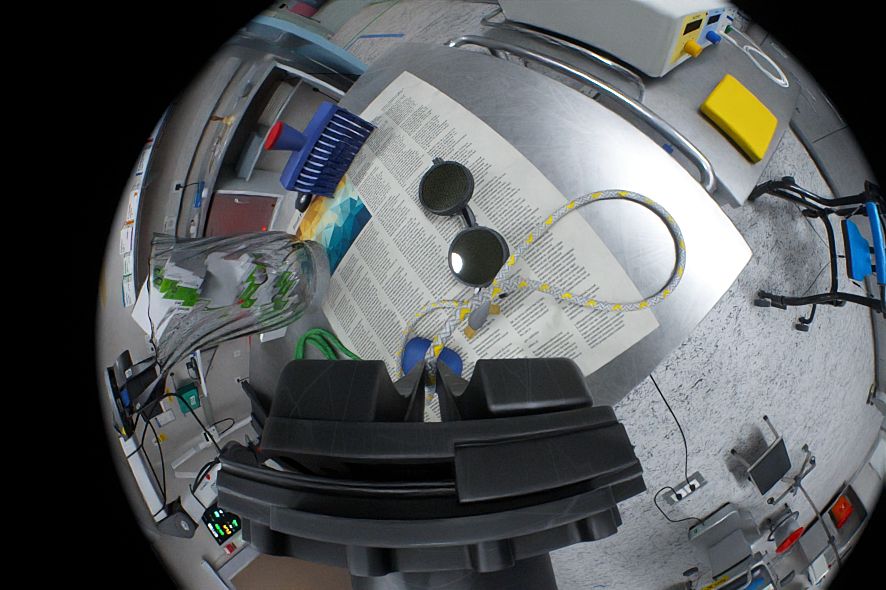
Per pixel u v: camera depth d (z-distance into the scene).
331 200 0.247
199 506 0.152
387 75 0.185
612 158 0.166
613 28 0.098
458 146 0.195
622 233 0.181
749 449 0.936
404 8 0.667
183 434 1.075
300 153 0.155
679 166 0.149
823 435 0.673
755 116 0.106
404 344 0.246
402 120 0.200
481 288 0.224
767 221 0.674
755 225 0.711
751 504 0.971
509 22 0.167
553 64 0.176
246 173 0.698
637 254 0.182
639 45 0.105
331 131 0.163
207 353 1.279
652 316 0.190
